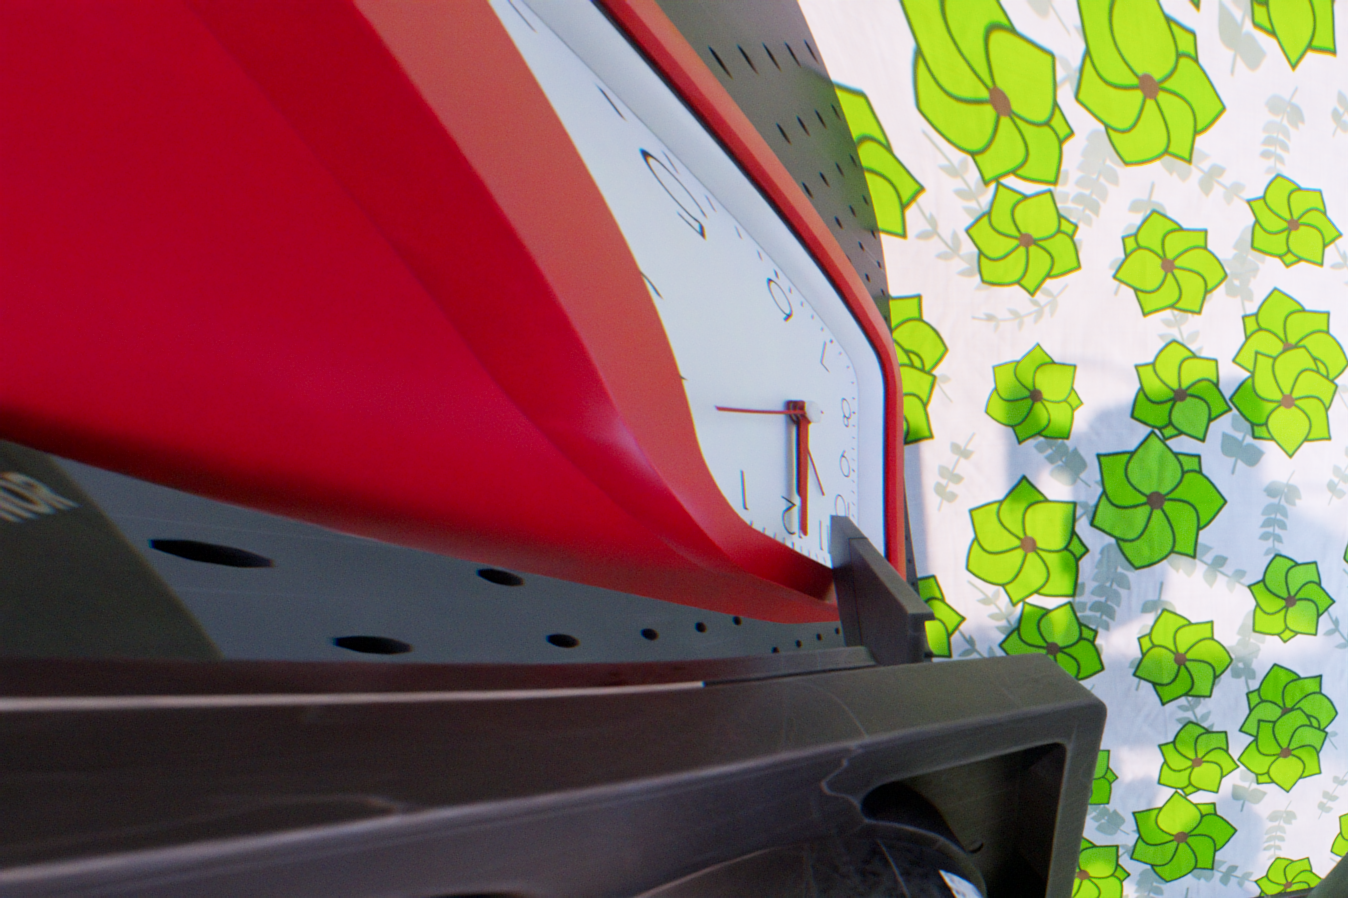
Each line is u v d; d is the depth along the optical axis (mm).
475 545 60
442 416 51
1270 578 569
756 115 253
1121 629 541
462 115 52
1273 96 385
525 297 51
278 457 52
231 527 123
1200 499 517
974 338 400
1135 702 573
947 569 467
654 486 57
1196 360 467
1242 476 521
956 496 447
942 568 465
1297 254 451
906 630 75
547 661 149
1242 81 375
